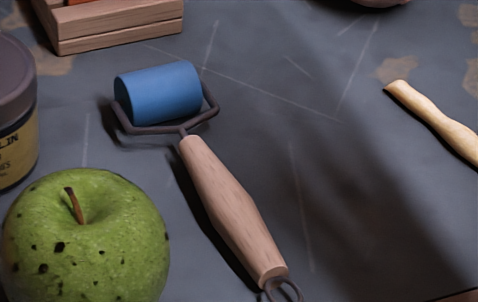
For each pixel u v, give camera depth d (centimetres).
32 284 61.9
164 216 73.9
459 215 75.2
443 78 84.5
